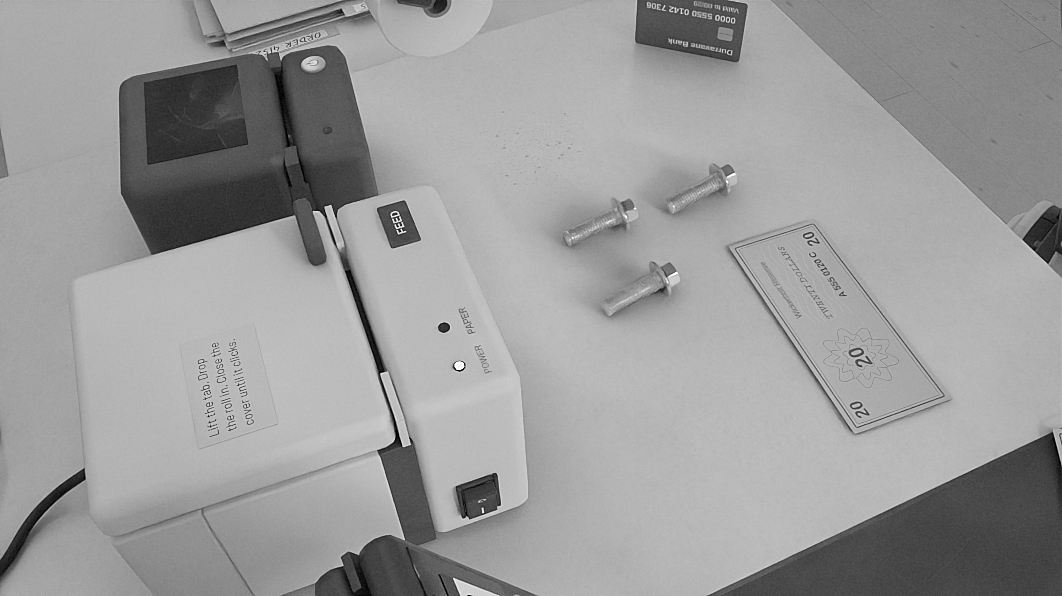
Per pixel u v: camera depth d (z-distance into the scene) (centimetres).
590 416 59.2
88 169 74.1
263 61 66.2
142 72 85.9
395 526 51.2
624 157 73.0
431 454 47.3
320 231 51.6
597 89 77.9
